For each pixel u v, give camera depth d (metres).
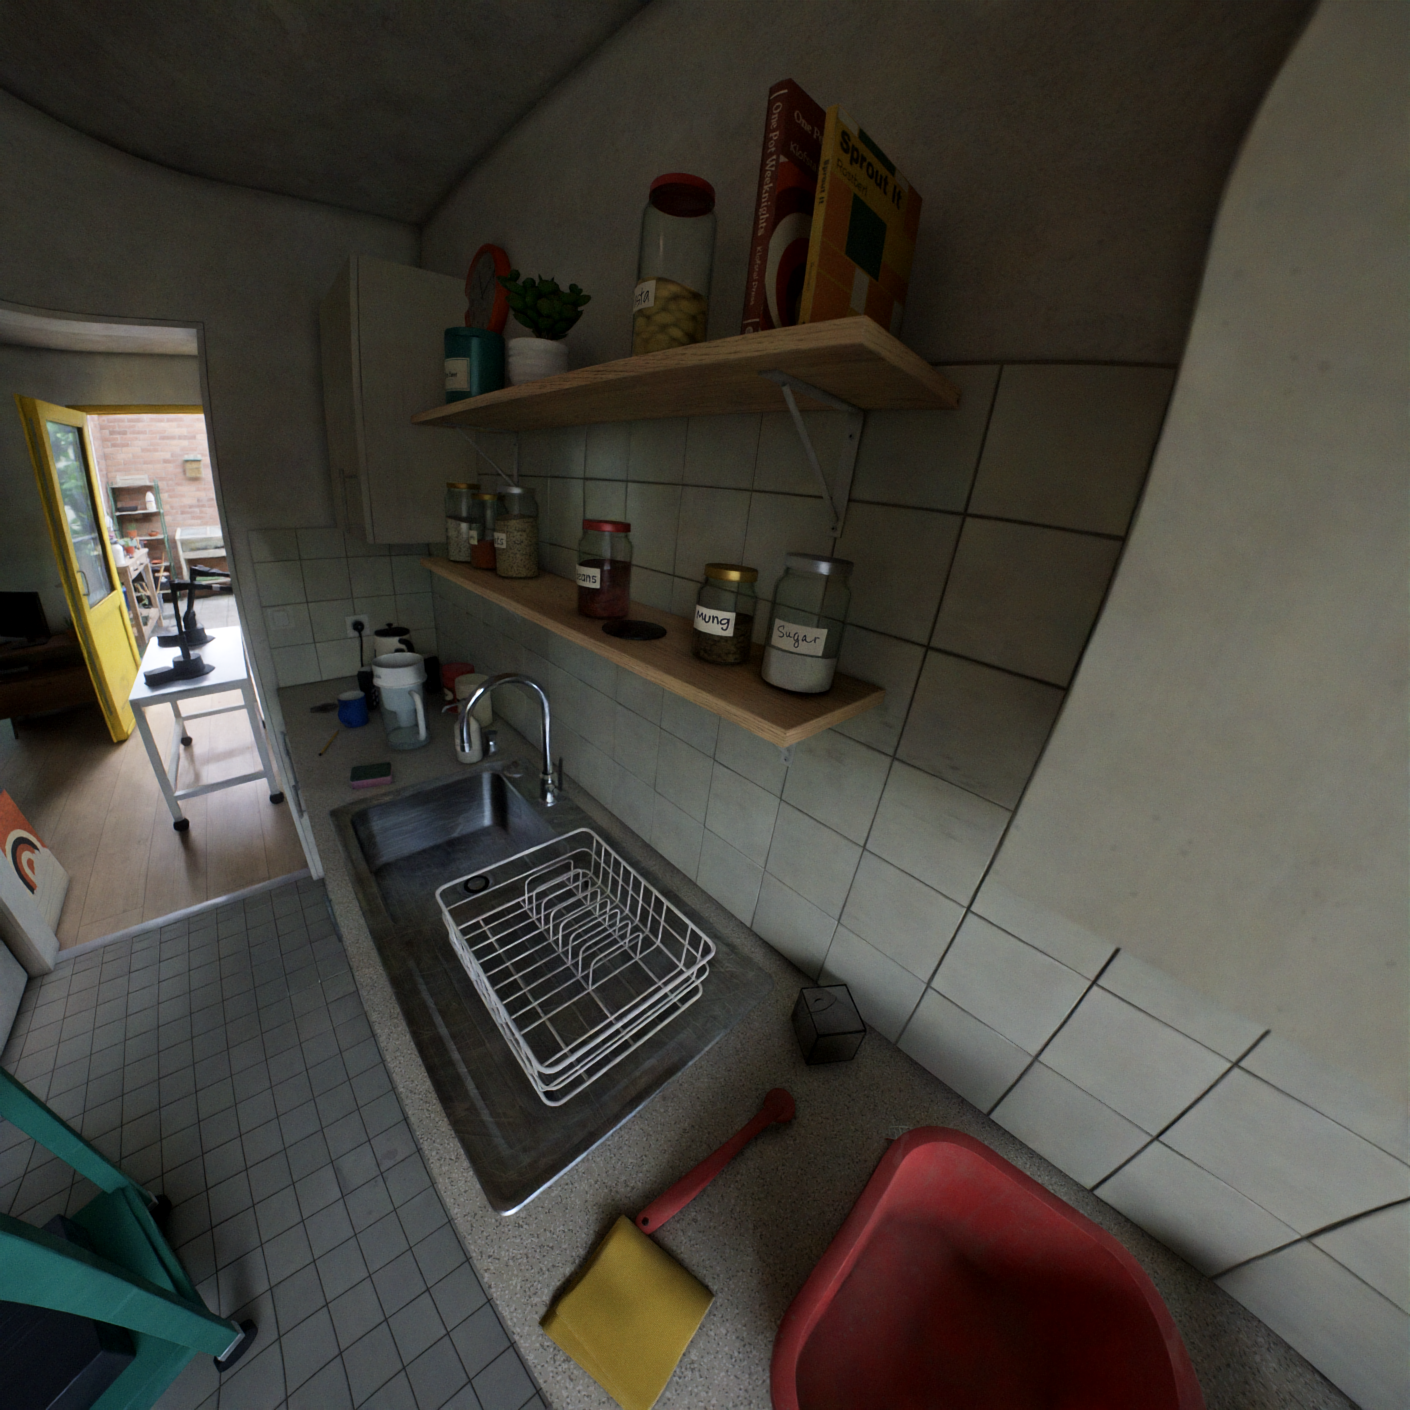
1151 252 0.322
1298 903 0.158
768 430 0.639
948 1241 0.472
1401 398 0.112
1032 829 0.235
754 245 0.393
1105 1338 0.338
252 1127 1.108
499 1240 0.451
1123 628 0.190
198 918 1.673
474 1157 0.520
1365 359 0.115
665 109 0.621
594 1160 0.538
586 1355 0.369
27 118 0.776
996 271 0.412
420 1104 0.566
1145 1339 0.312
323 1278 0.861
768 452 0.647
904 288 0.445
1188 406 0.155
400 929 0.806
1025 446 0.434
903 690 0.586
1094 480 0.401
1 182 0.780
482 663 1.622
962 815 0.564
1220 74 0.262
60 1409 0.544
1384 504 0.121
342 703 1.386
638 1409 0.336
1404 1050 0.137
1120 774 0.202
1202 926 0.186
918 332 0.481
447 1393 0.735
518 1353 0.814
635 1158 0.545
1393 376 0.112
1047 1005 0.527
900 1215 0.491
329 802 1.095
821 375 0.422
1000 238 0.400
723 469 0.710
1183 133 0.281
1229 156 0.269
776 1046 0.696
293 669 1.635
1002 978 0.563
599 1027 0.679
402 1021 0.663
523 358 0.755
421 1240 0.975
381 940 0.779
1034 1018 0.541
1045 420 0.416
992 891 0.554
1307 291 0.120
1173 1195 0.440
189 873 1.860
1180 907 0.192
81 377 2.327
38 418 1.861
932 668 0.554
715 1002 0.760
